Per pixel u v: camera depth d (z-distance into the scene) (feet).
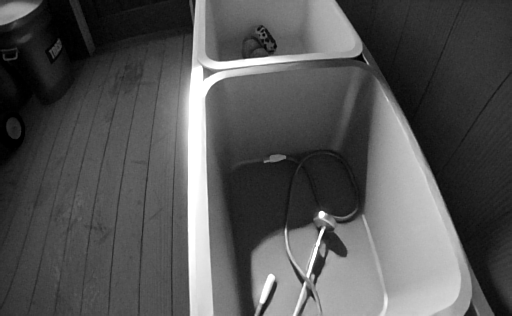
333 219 1.475
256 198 1.715
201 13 1.842
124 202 3.661
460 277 0.828
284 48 2.576
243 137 1.720
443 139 2.086
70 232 3.376
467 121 1.755
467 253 1.809
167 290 3.026
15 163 4.058
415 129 2.522
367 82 1.507
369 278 1.416
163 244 3.340
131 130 4.395
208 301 0.845
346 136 1.788
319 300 1.349
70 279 3.008
